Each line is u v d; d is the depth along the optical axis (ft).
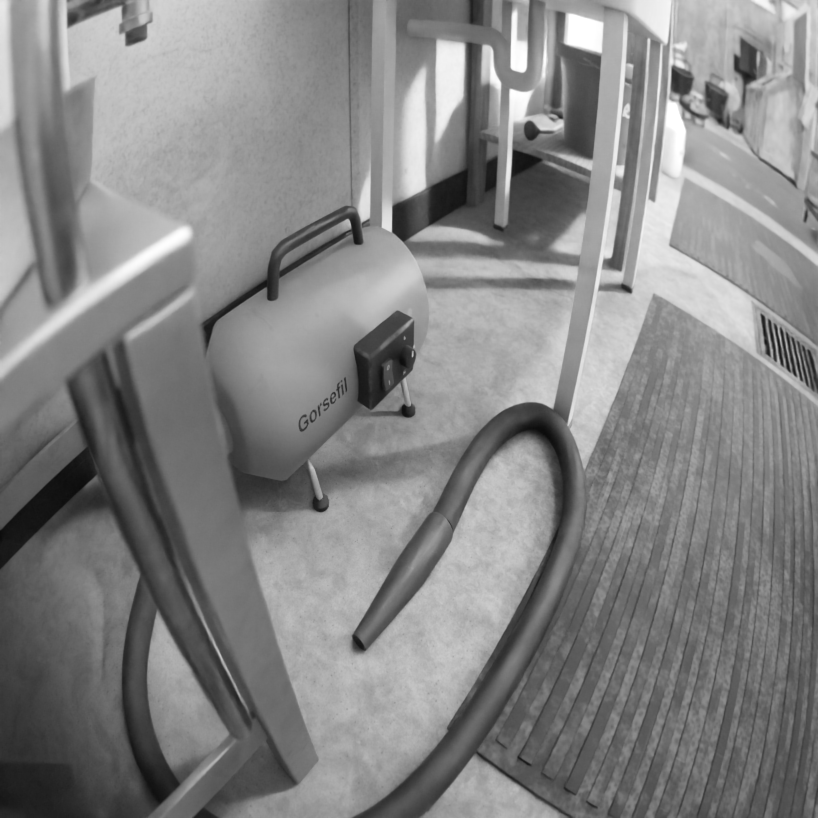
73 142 0.581
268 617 0.907
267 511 2.136
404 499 2.201
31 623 1.529
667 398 2.660
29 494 1.613
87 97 0.631
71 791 1.076
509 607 1.812
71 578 1.754
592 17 2.549
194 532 0.674
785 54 13.104
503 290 3.516
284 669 1.019
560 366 2.892
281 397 1.756
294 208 2.975
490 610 1.808
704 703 1.356
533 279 3.658
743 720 1.231
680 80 19.047
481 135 4.284
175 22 1.793
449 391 2.719
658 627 1.638
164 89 1.912
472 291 3.491
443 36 2.892
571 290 3.569
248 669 0.897
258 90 2.406
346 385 2.010
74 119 0.565
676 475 2.210
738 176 8.816
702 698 1.374
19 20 0.239
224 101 2.249
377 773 1.370
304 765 1.302
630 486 2.191
